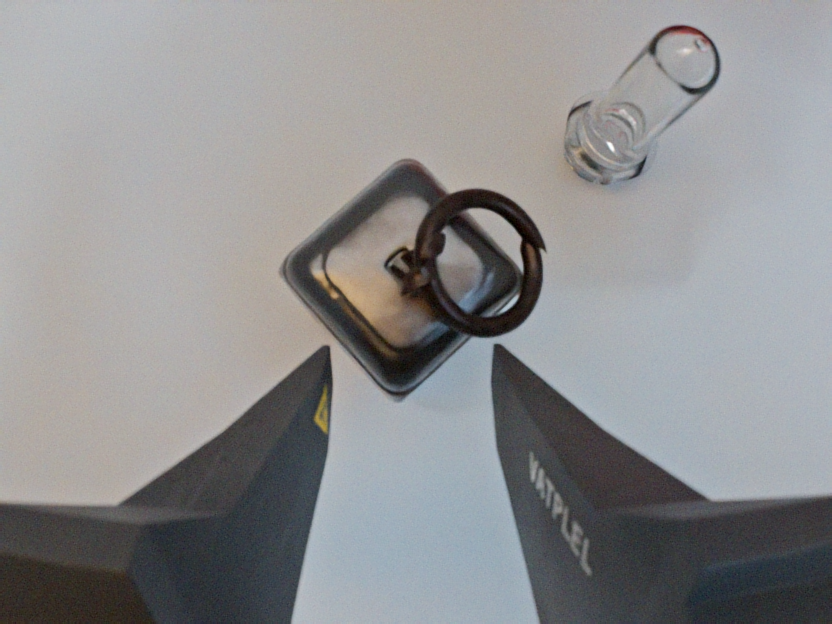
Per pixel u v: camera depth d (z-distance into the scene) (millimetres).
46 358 188
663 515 57
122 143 196
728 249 211
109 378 189
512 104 209
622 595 65
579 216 207
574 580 81
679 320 207
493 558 195
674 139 213
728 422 206
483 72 209
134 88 198
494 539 196
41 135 193
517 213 135
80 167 194
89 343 189
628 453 85
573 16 214
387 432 196
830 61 226
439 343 133
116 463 187
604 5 216
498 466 198
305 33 205
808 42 225
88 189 193
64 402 187
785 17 225
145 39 199
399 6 208
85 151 194
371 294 131
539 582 97
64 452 186
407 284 123
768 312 211
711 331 208
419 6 209
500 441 116
